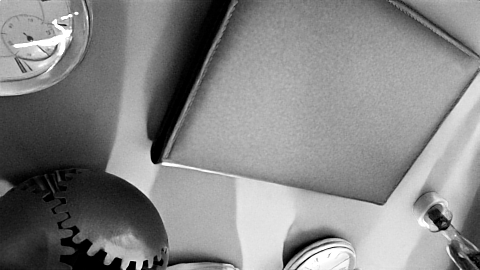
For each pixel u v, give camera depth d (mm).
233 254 284
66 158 193
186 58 190
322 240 310
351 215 318
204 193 242
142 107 195
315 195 286
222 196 249
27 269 162
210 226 259
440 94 264
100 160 201
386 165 283
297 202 282
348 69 221
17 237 161
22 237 161
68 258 170
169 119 201
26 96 170
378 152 271
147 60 183
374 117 250
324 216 304
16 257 161
